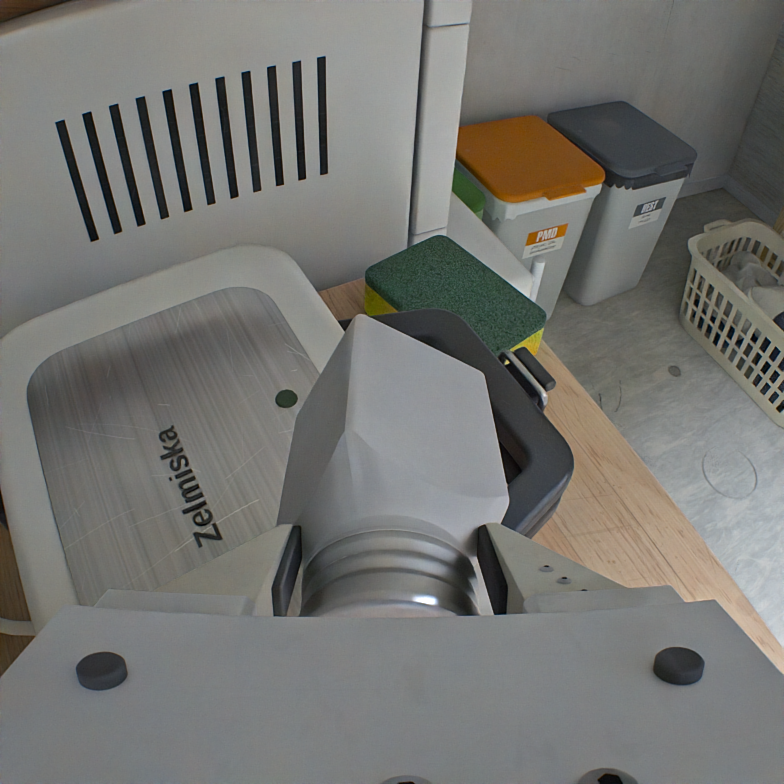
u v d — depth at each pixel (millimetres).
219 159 346
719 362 1636
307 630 82
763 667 69
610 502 338
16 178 292
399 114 377
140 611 84
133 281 298
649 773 54
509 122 1457
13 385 256
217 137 335
